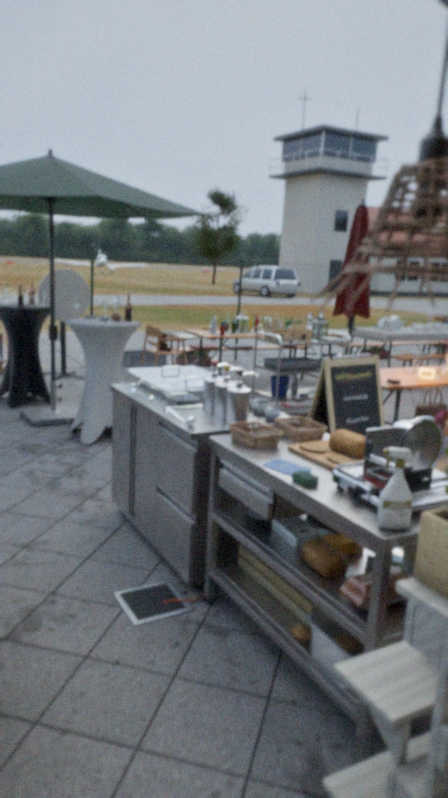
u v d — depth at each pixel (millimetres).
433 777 1313
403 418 7209
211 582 3084
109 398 5682
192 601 3131
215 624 2946
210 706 2412
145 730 2279
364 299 8834
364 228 8722
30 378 6866
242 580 2965
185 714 2364
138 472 3677
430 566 1345
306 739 2274
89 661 2637
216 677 2577
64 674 2551
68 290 8226
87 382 5716
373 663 1601
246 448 2796
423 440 2318
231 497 3159
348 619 2150
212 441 2923
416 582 1372
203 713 2373
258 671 2628
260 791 2045
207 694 2476
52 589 3179
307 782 2090
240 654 2733
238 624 2956
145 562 3503
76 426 6003
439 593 1328
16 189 4836
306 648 2471
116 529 3908
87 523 3970
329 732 2313
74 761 2126
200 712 2378
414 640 1334
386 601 2016
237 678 2577
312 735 2294
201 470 3037
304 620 2625
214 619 2986
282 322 6773
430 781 1320
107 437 5854
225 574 3012
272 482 2484
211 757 2171
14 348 6742
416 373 5682
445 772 1329
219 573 3019
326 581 2398
